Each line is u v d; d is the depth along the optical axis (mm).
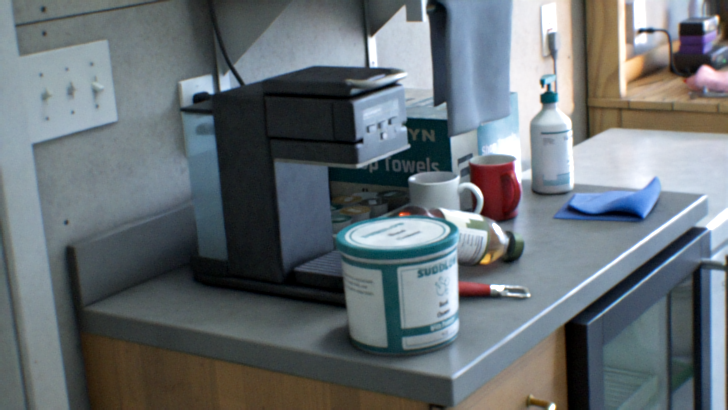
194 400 1654
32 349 1665
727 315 2032
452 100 1879
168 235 1862
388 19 2265
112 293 1775
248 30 1911
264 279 1717
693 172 2508
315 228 1752
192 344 1624
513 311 1595
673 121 3002
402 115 1658
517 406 1583
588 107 3119
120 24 1776
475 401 1487
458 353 1470
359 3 2266
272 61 2070
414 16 1811
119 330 1698
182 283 1807
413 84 2441
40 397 1683
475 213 1918
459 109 1889
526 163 2876
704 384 2105
